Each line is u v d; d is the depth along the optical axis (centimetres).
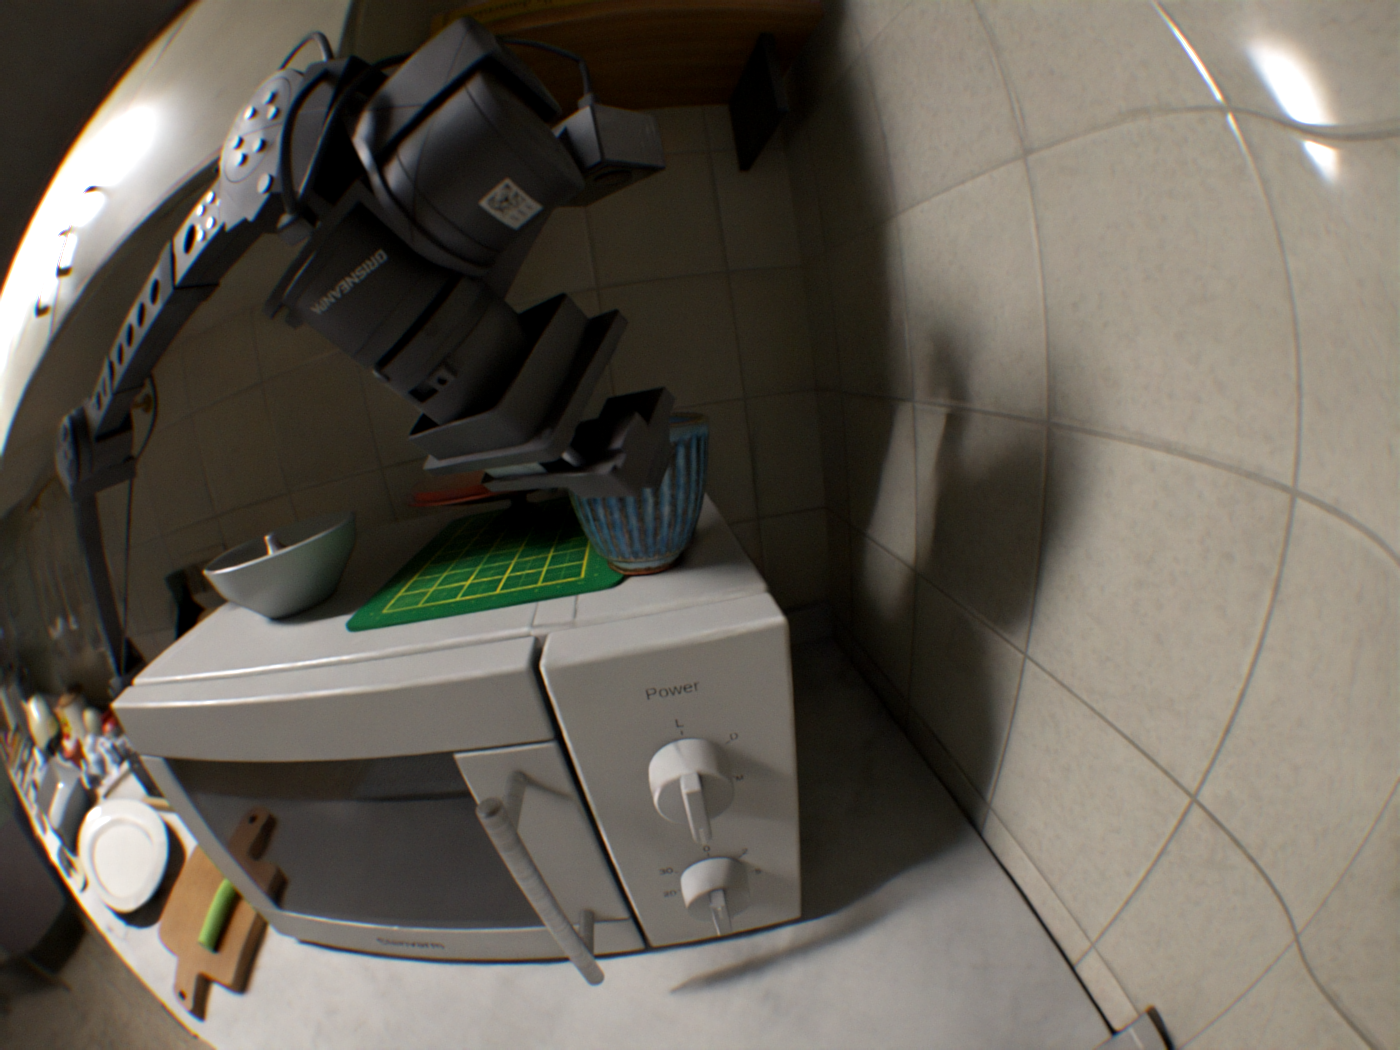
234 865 22.8
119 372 17.3
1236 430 12.2
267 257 33.6
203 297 17.7
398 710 20.3
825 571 66.9
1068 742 24.8
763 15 28.5
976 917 27.5
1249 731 11.9
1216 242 10.2
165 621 54.3
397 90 10.1
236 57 11.3
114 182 10.1
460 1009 24.5
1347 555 6.7
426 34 26.3
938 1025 20.6
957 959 24.9
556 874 25.1
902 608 46.5
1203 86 5.3
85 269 12.6
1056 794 25.7
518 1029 23.6
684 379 56.5
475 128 10.5
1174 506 16.3
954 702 38.6
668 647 21.1
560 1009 25.4
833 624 68.5
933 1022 20.9
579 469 17.9
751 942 29.8
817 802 41.8
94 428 19.9
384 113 10.4
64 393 24.5
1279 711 10.2
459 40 9.4
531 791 22.7
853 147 35.1
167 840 30.4
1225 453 13.1
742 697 22.5
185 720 18.8
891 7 21.7
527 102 13.7
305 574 27.3
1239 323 10.7
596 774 22.9
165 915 20.5
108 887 16.2
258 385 48.0
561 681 20.9
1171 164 10.5
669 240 51.2
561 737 23.0
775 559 65.3
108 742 43.8
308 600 29.0
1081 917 21.6
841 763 45.8
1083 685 23.4
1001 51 16.0
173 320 17.4
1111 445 19.6
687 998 26.1
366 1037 20.0
